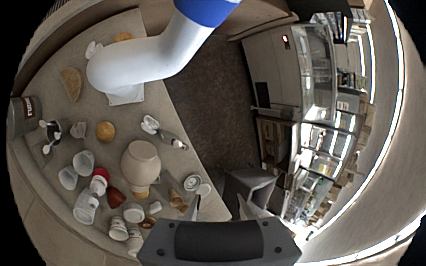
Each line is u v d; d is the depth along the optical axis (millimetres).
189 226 77
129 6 180
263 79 1546
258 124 2039
